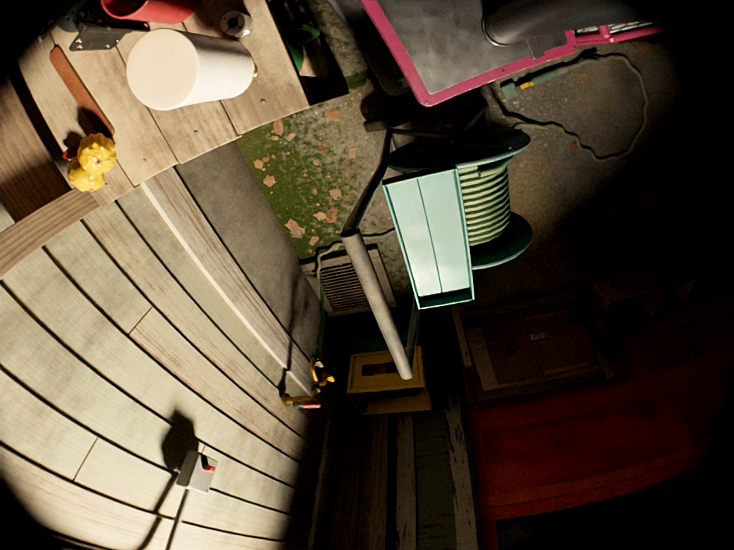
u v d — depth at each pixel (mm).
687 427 997
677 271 1270
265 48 303
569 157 1073
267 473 913
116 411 500
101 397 478
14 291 359
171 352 695
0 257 283
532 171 1141
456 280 743
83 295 493
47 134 427
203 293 864
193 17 270
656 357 1403
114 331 548
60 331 435
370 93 1005
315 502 1119
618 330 1663
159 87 182
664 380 1264
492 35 246
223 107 359
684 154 932
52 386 389
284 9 651
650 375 1333
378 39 766
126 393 543
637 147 977
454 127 716
